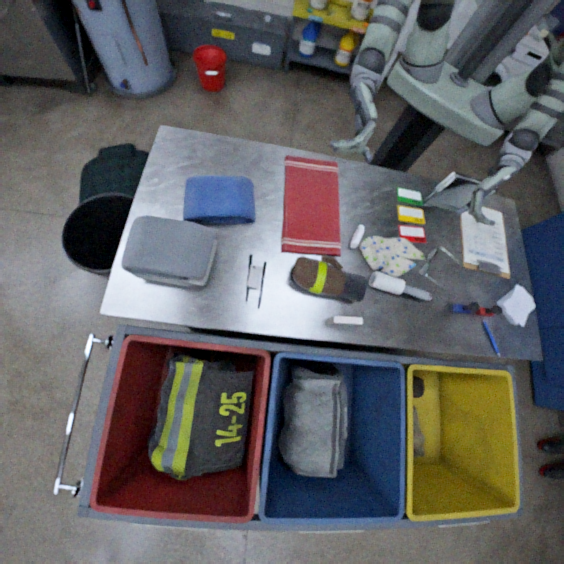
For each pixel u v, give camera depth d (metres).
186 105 1.967
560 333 1.596
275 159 0.860
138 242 0.599
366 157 0.530
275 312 0.718
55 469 1.216
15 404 1.263
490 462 0.888
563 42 0.567
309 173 0.854
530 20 0.712
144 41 1.590
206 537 1.244
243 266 0.740
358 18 1.832
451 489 0.878
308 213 0.811
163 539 1.211
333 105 2.210
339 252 0.786
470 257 0.872
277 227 0.791
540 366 1.718
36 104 1.773
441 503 0.785
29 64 1.596
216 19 1.869
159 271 0.602
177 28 1.931
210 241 0.663
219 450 0.785
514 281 0.883
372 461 0.899
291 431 0.896
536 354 0.816
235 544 1.254
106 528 1.182
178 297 0.688
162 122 1.889
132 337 0.733
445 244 0.875
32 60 1.569
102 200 1.040
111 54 1.590
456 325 0.796
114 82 1.835
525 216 2.228
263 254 0.760
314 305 0.741
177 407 0.799
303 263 0.688
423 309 0.793
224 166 0.822
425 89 0.861
